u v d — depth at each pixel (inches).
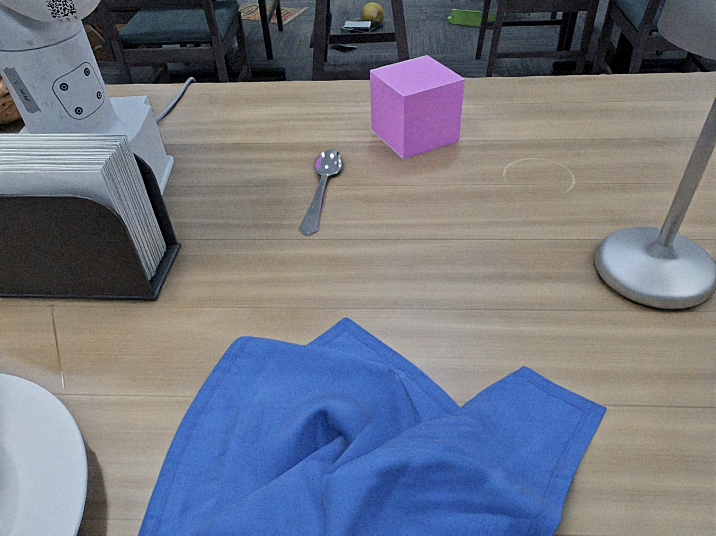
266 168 25.50
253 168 25.55
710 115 15.55
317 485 13.74
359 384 16.43
